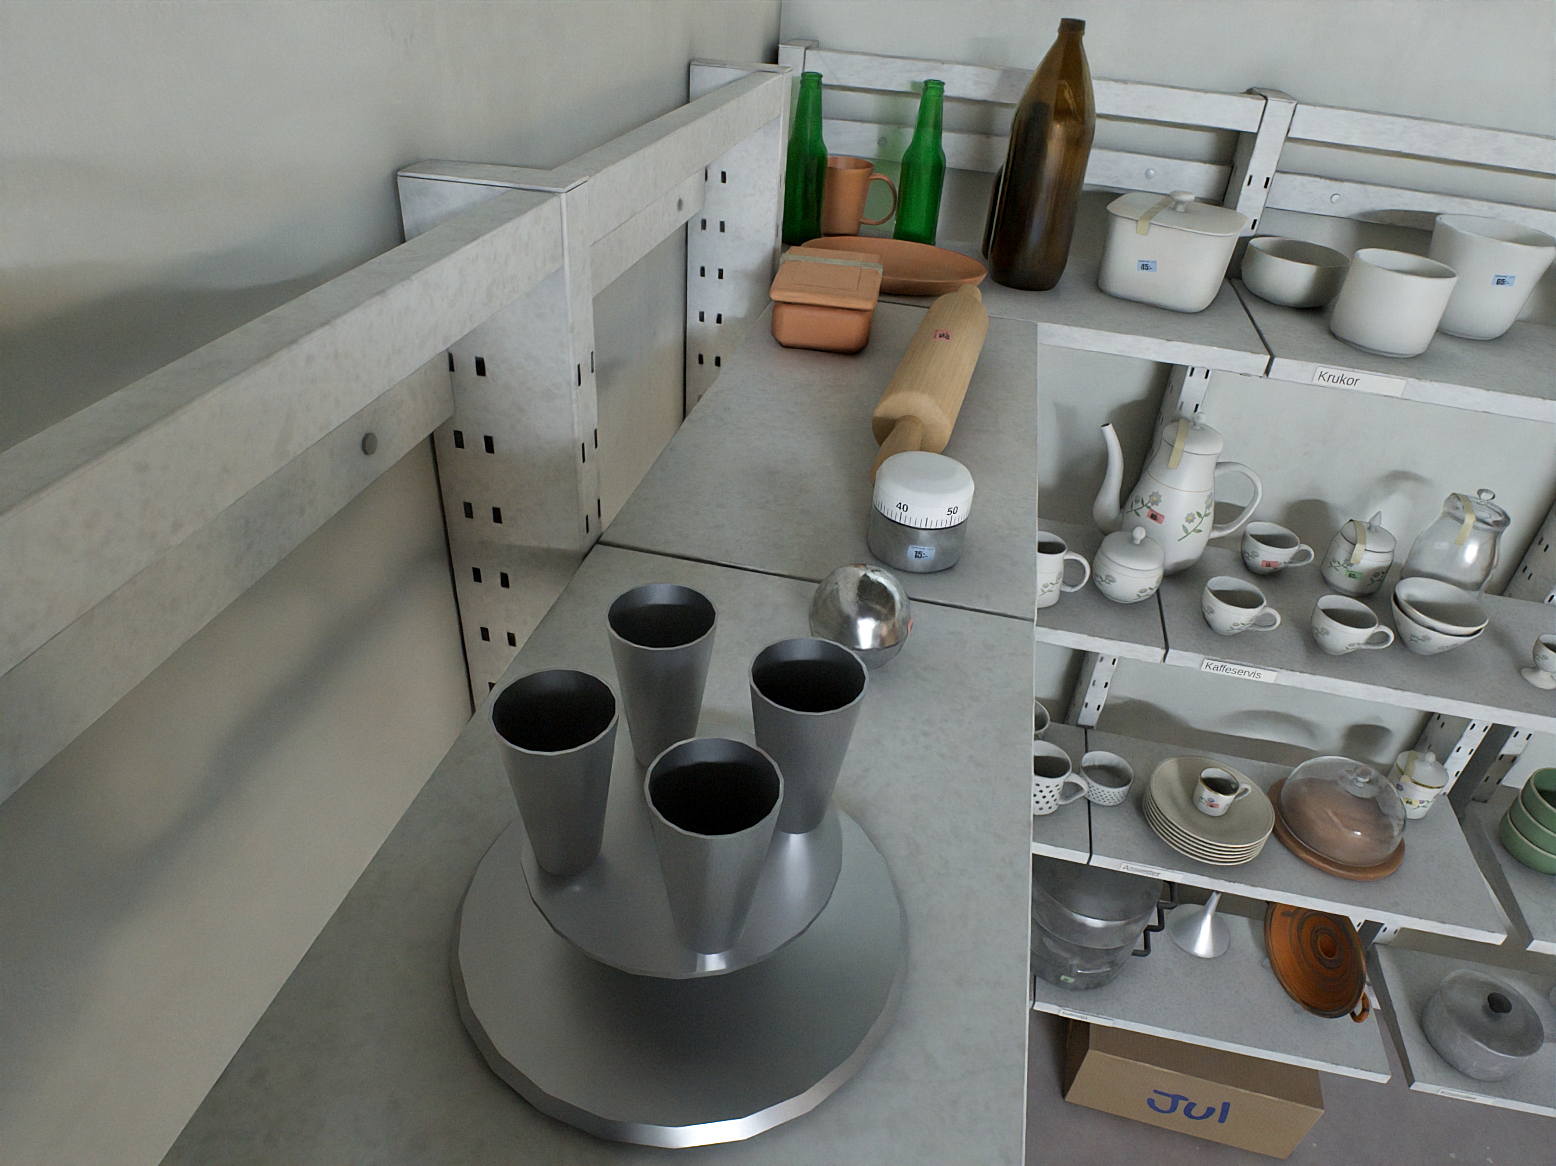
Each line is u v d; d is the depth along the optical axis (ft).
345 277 1.216
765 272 3.383
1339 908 4.559
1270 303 3.761
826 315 2.931
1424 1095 6.168
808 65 3.947
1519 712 3.791
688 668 1.157
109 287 1.147
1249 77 3.880
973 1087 1.142
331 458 1.533
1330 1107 6.085
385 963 1.228
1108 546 4.161
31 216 1.028
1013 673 1.787
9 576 0.745
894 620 1.676
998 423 2.674
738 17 3.532
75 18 1.030
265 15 1.307
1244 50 3.833
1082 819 4.901
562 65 2.225
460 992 1.172
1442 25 3.626
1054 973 5.473
